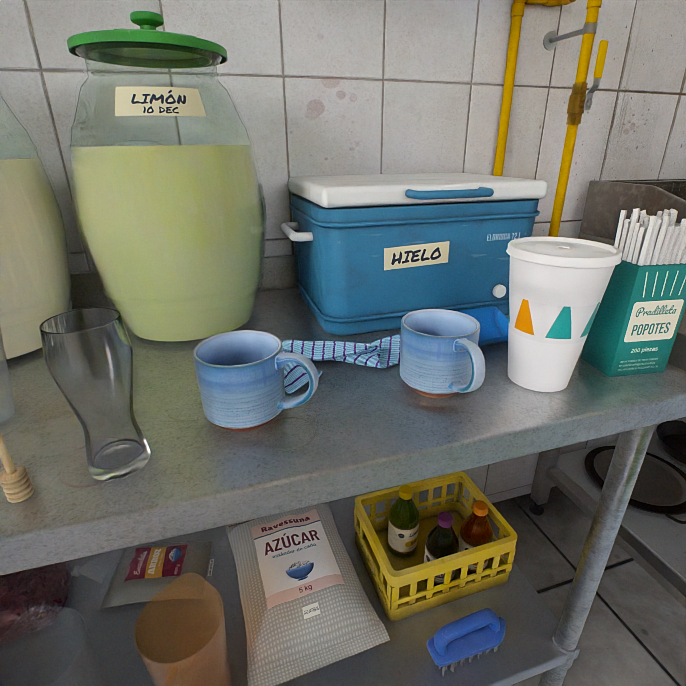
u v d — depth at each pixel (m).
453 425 0.474
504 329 0.685
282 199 0.885
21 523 0.352
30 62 0.685
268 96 0.804
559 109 0.985
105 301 0.840
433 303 0.717
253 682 0.739
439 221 0.653
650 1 0.947
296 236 0.679
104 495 0.381
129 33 0.494
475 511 0.895
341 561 0.893
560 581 1.208
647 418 0.526
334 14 0.783
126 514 0.363
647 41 0.982
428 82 0.879
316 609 0.804
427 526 1.069
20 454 0.432
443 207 0.650
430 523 1.077
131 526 0.368
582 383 0.555
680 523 1.118
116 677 0.765
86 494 0.382
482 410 0.500
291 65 0.795
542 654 0.797
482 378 0.451
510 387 0.547
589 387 0.545
